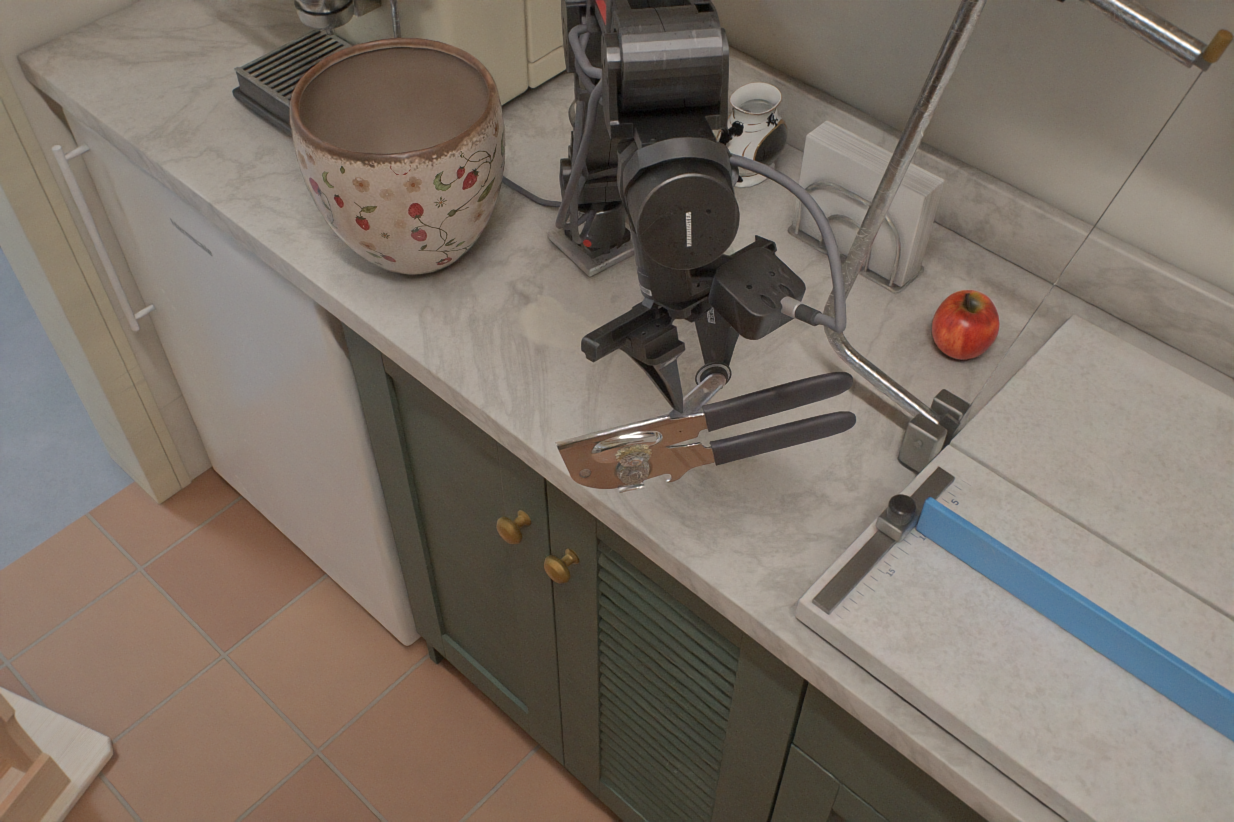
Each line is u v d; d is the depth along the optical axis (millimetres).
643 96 716
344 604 2056
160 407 2070
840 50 1328
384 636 2016
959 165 1287
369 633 2019
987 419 1115
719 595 1037
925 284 1282
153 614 2042
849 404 1171
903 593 992
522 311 1252
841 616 977
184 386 1981
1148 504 1053
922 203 1186
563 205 912
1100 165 1184
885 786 1070
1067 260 1251
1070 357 1167
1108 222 1215
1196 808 876
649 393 1179
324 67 1201
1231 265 1149
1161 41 739
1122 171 1171
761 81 1409
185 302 1701
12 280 2572
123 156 1524
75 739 1876
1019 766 899
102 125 1468
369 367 1368
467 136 1126
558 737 1674
